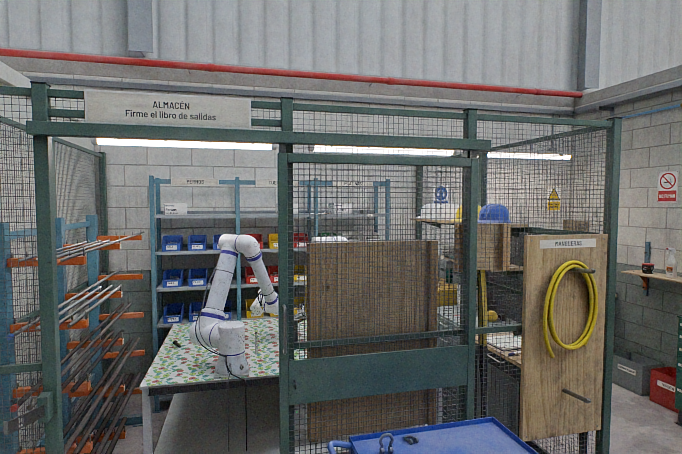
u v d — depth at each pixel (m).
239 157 4.283
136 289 4.116
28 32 3.832
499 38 4.985
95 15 3.984
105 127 1.657
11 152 2.298
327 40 4.494
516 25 5.030
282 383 1.897
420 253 2.043
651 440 3.361
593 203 4.955
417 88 4.707
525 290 2.212
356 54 4.614
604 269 2.322
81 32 3.934
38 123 1.601
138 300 4.126
